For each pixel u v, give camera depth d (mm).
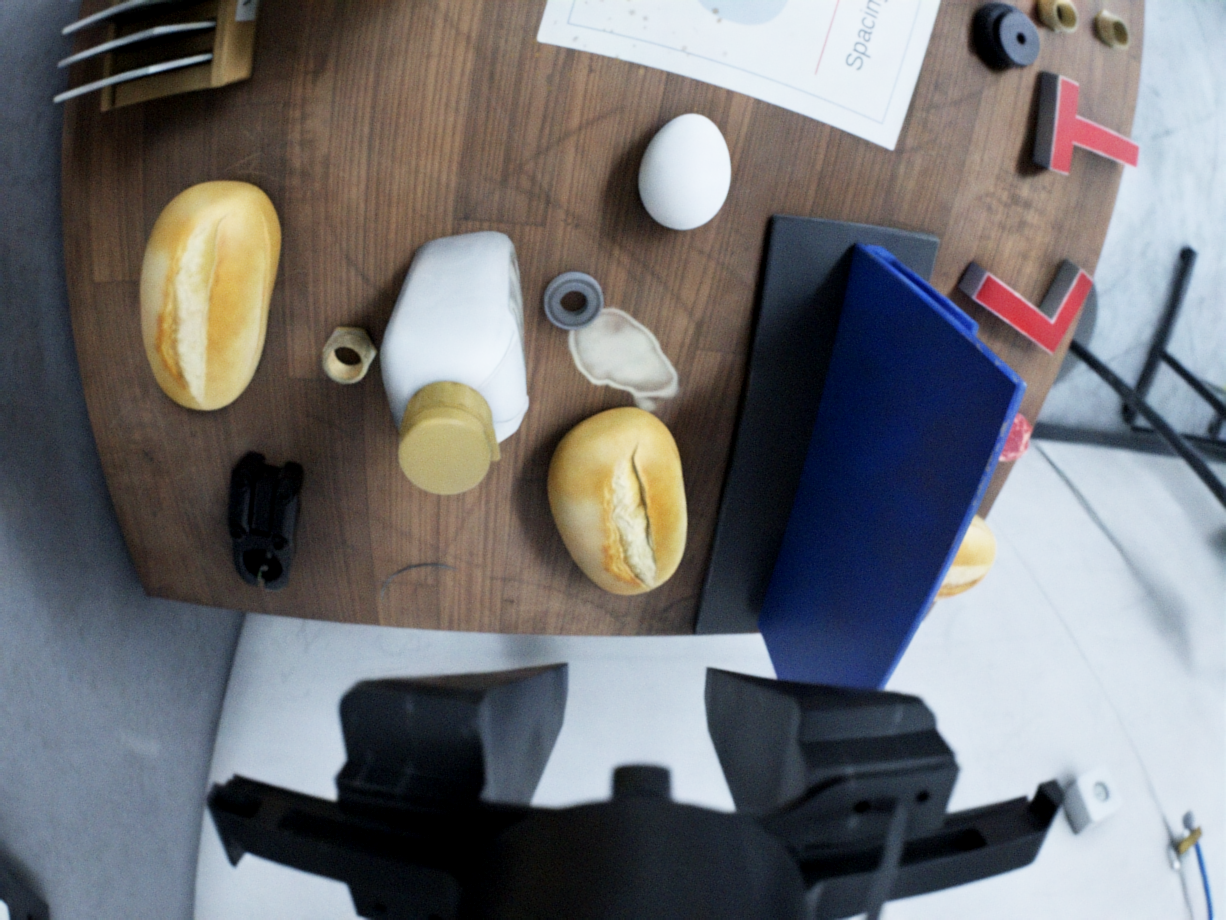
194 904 411
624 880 70
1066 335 418
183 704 515
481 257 292
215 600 451
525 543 454
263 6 237
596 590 490
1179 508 1460
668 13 276
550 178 320
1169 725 765
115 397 342
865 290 345
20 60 161
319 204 307
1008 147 330
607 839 79
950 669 869
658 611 513
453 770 114
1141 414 1158
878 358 336
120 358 329
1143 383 1624
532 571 470
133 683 412
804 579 436
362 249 325
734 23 282
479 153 307
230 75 231
